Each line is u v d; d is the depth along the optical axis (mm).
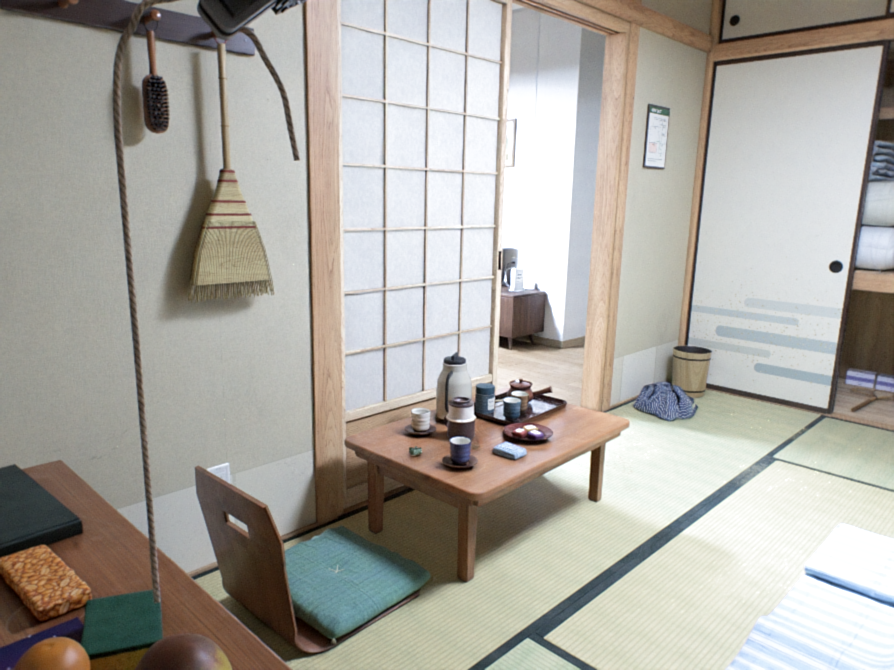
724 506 2504
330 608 1719
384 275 2384
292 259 2052
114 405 1739
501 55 2631
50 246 1573
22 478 820
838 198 3441
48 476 865
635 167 3435
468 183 2626
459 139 2550
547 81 4849
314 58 1980
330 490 2299
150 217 1726
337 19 2049
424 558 2097
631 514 2422
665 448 3077
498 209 2747
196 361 1881
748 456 3003
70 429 1671
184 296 1825
